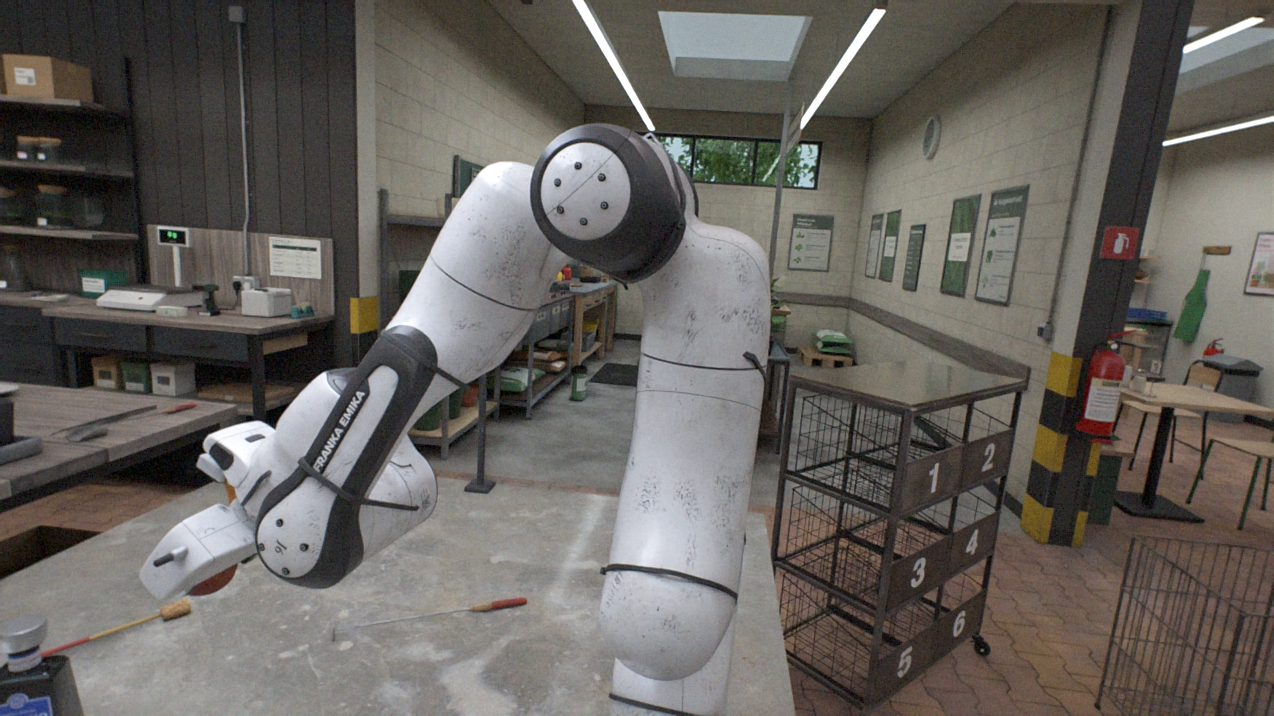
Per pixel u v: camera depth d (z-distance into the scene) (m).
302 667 0.936
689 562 0.497
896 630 2.568
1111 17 3.334
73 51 3.606
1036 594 2.933
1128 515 3.973
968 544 2.213
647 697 0.582
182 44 3.532
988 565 2.389
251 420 3.878
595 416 5.302
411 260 4.284
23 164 3.414
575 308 6.344
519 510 1.507
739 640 1.070
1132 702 2.038
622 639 0.489
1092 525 3.775
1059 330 3.444
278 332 3.244
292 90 3.507
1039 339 3.744
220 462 0.687
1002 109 4.545
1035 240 3.897
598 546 1.359
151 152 3.658
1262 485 4.755
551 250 0.568
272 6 3.445
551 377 5.942
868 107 7.960
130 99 3.599
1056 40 3.877
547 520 1.465
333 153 3.542
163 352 3.152
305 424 0.638
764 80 7.017
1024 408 3.845
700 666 0.494
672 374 0.522
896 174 7.175
